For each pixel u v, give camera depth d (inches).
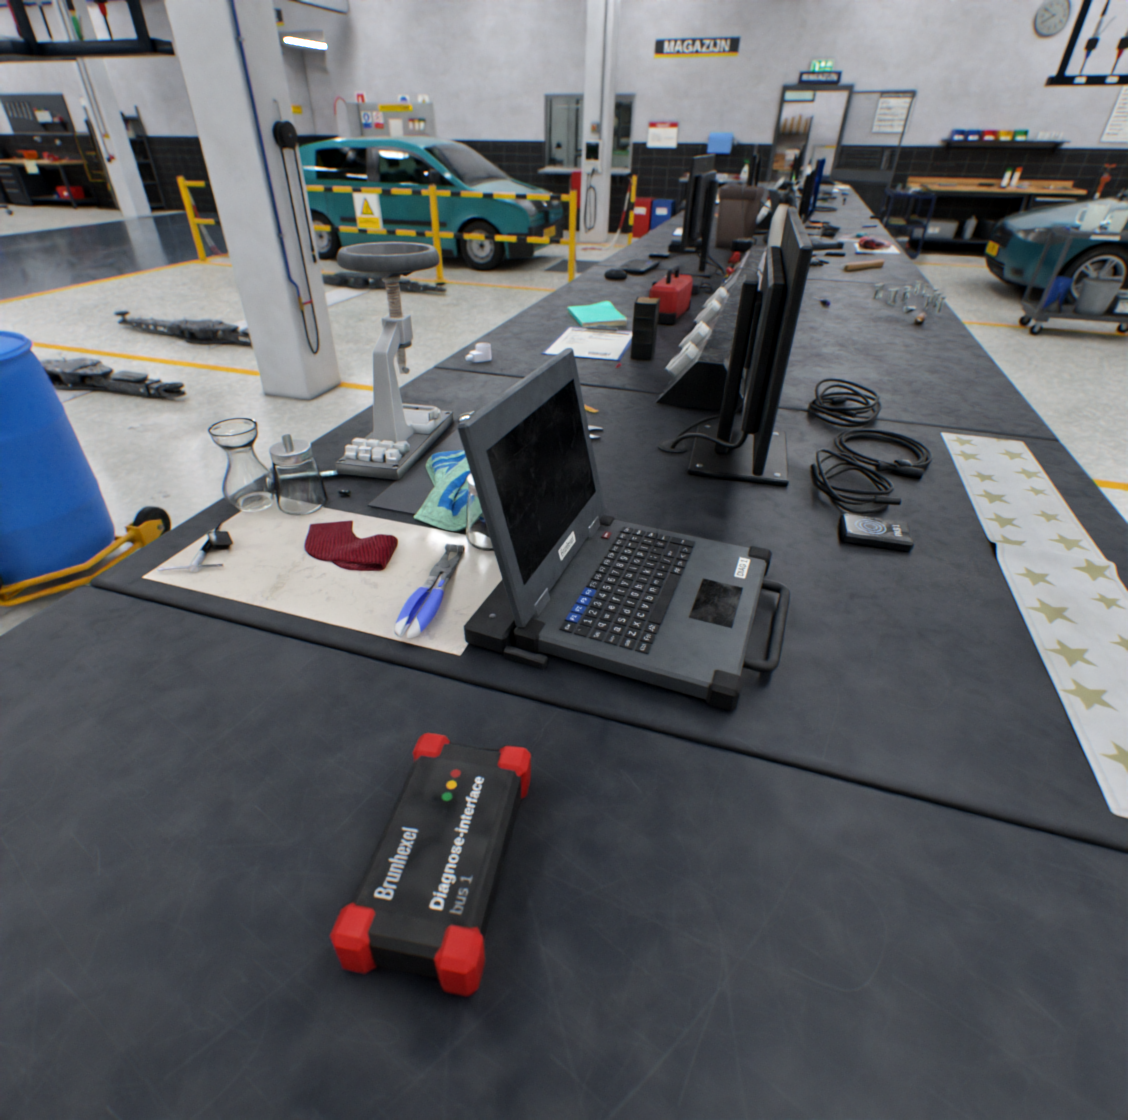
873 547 38.48
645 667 28.15
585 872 21.46
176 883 21.05
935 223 376.15
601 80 362.69
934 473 46.96
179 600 33.70
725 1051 17.31
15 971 18.82
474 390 61.23
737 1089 16.62
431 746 23.46
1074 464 48.43
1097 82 201.76
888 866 21.72
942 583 35.45
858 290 101.78
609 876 21.35
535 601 30.59
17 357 84.76
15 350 84.19
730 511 42.02
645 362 69.08
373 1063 17.03
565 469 33.39
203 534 39.15
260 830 22.66
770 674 29.38
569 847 22.21
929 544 38.81
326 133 736.27
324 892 20.83
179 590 34.39
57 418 90.79
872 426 54.43
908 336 78.80
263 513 41.25
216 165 142.09
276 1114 16.13
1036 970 19.05
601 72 360.68
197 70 132.19
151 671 29.25
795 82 379.00
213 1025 17.72
